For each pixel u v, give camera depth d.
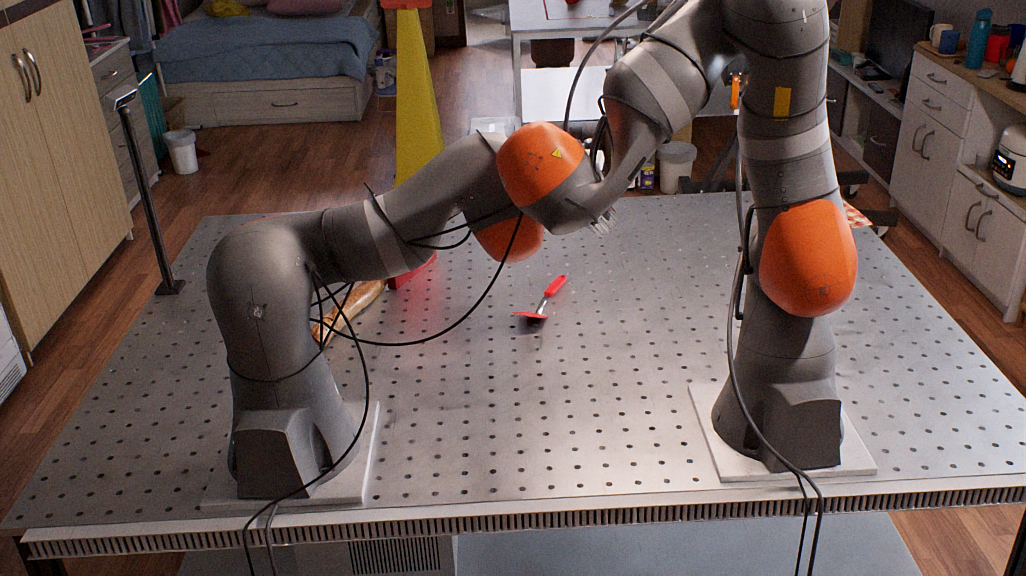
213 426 1.742
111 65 4.700
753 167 1.378
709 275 2.222
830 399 1.481
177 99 5.981
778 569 2.226
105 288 4.142
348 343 1.993
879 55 5.166
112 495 1.575
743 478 1.550
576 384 1.826
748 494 1.532
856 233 2.406
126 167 4.832
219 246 1.425
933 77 4.101
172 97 5.975
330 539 1.519
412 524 1.515
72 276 3.903
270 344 1.407
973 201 3.805
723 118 6.023
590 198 1.259
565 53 7.062
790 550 2.280
